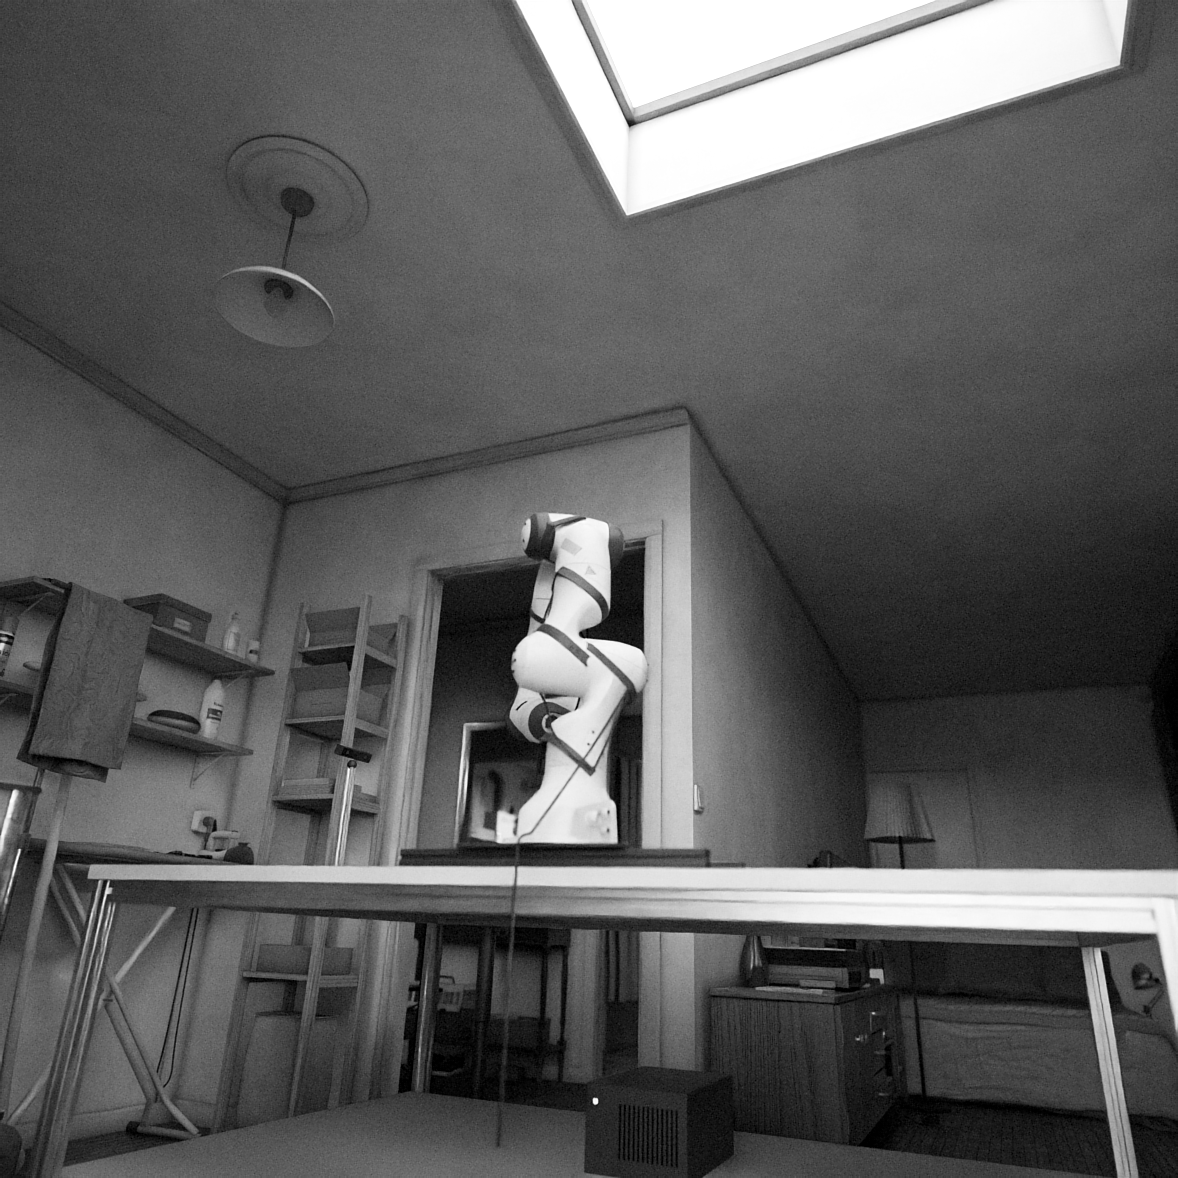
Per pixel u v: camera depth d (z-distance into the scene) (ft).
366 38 6.706
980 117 7.083
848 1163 6.430
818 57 7.803
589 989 15.276
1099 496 12.802
